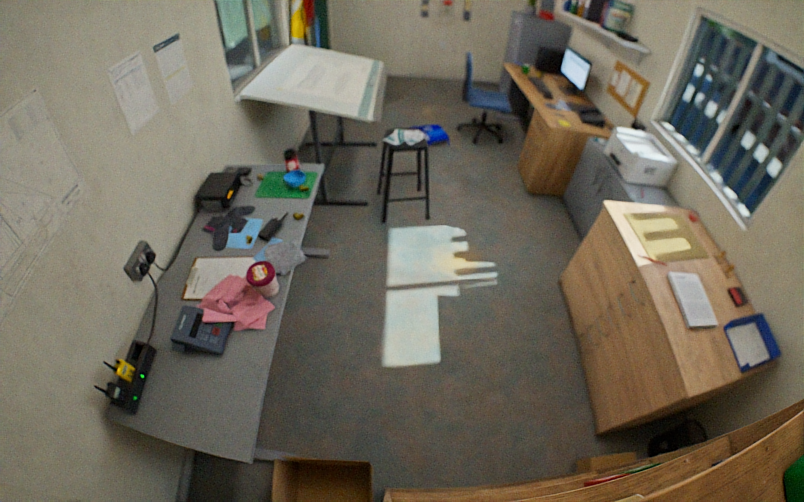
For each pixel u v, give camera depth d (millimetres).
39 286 595
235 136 1908
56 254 670
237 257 1314
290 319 1941
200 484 1187
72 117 687
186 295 1162
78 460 588
